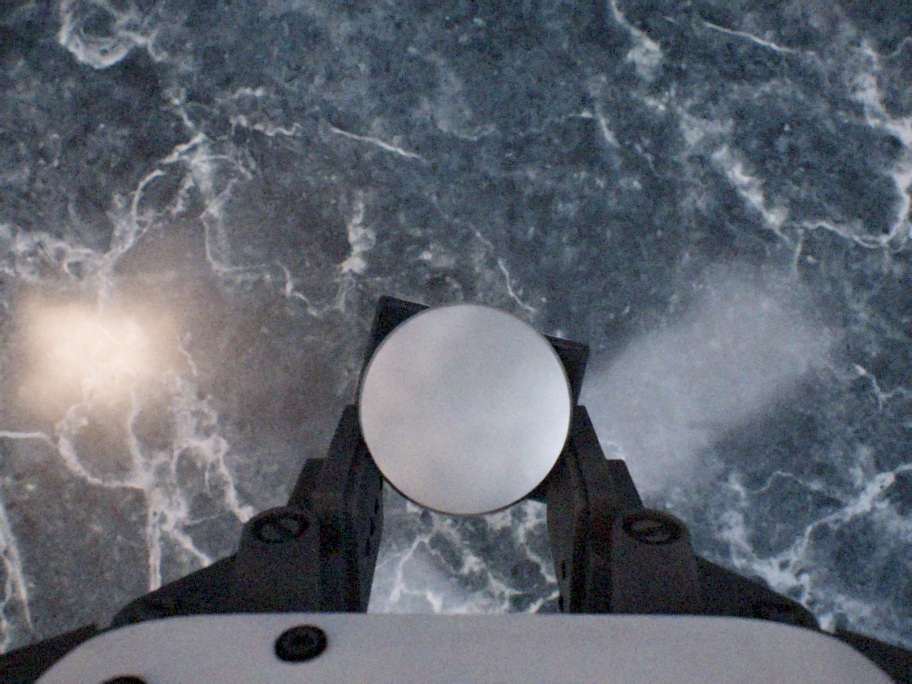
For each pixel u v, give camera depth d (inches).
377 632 3.23
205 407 12.29
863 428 12.21
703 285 12.34
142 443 12.26
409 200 12.44
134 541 12.18
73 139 12.53
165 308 12.38
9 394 12.32
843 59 12.53
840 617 12.05
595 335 12.31
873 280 12.33
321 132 12.51
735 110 12.49
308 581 4.02
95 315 12.38
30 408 12.30
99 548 12.18
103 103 12.56
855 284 12.33
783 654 3.11
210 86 12.56
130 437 12.27
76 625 12.12
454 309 5.27
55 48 12.62
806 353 12.28
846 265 12.35
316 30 12.60
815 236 12.37
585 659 3.04
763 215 12.40
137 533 12.19
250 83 12.56
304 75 12.56
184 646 3.15
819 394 12.24
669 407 12.24
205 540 12.18
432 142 12.49
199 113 12.54
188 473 12.23
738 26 12.57
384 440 5.23
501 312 5.27
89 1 12.65
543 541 12.14
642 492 12.18
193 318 12.36
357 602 5.07
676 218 12.40
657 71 12.53
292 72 12.57
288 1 12.63
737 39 12.55
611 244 12.39
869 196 12.40
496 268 12.38
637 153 12.46
